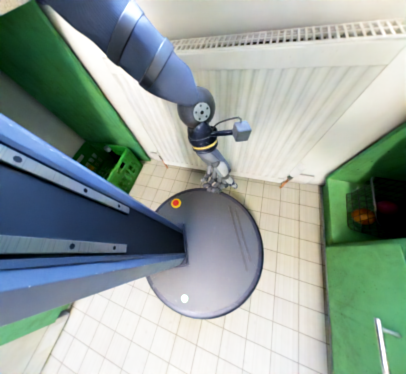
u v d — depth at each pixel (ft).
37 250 0.344
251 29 1.218
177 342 2.189
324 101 1.247
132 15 0.529
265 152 2.010
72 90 2.326
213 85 1.394
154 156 3.706
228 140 2.006
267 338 2.049
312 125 1.481
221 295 1.676
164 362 2.115
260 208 2.868
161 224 1.249
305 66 1.076
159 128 2.198
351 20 1.036
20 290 0.314
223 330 2.164
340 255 1.805
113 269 0.591
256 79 1.257
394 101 1.373
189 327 2.243
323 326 2.010
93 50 1.757
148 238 0.953
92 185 0.563
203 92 0.781
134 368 2.141
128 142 3.311
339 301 1.685
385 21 0.931
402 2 0.921
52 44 1.729
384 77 1.248
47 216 0.390
